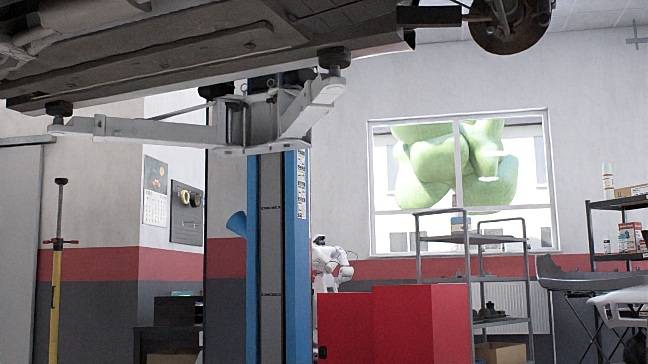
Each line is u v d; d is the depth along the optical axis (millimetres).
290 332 2943
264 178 3143
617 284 5356
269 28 2035
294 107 2615
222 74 2459
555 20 6938
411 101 7507
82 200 4412
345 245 7387
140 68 2436
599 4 6530
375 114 7577
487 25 2104
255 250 3093
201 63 2387
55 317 3957
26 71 2431
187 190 5061
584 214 6865
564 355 6666
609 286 5438
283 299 3074
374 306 4331
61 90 2679
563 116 7092
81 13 1923
